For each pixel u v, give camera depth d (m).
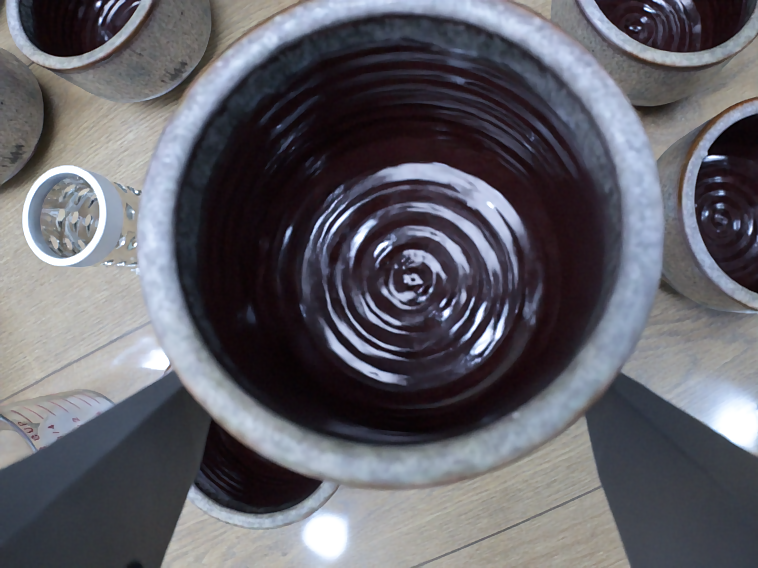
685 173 0.200
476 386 0.135
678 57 0.200
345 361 0.141
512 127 0.120
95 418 0.084
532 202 0.138
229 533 0.295
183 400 0.096
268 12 0.296
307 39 0.098
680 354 0.266
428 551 0.281
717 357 0.264
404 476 0.079
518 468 0.276
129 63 0.244
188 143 0.094
